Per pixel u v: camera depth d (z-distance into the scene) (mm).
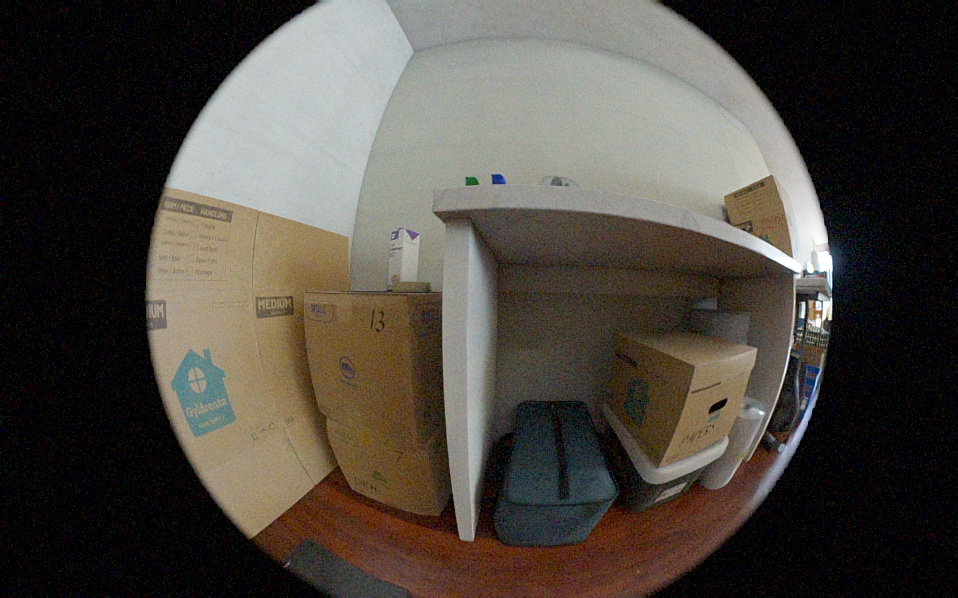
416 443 349
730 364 249
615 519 300
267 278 397
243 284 307
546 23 547
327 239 668
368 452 376
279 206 439
